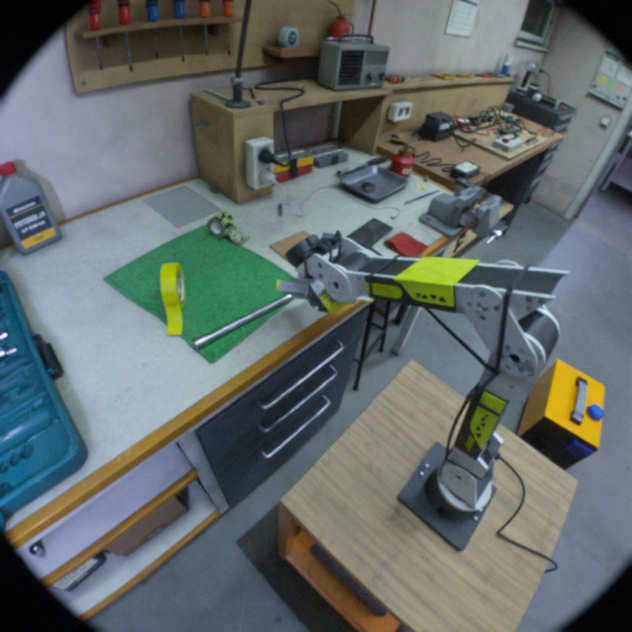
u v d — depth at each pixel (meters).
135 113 0.873
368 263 0.476
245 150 0.926
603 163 2.831
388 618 0.947
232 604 1.040
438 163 1.458
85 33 0.595
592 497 1.409
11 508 0.401
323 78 1.086
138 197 1.007
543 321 0.338
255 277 0.815
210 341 0.663
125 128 0.878
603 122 2.641
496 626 0.463
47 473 0.430
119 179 0.950
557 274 0.319
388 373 1.767
